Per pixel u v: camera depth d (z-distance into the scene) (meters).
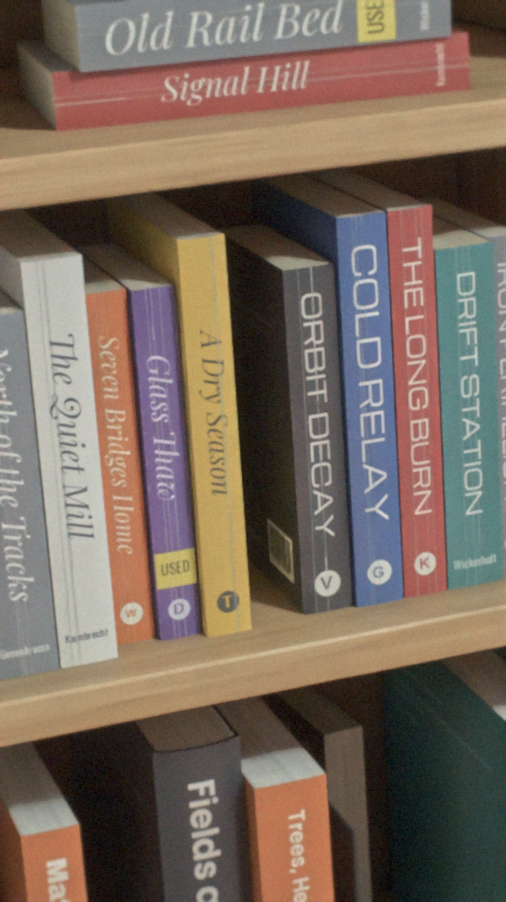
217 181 0.957
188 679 1.020
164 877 1.096
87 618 1.023
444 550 1.083
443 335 1.049
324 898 1.111
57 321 0.978
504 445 1.088
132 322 1.004
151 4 0.971
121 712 1.013
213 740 1.090
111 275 1.028
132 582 1.043
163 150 0.944
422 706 1.254
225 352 1.012
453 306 1.046
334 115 0.977
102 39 0.970
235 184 1.268
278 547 1.093
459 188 1.310
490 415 1.069
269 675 1.033
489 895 1.199
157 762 1.076
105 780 1.198
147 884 1.135
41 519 1.003
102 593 1.023
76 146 0.943
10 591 1.007
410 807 1.303
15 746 1.145
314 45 0.995
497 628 1.067
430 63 1.014
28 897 1.059
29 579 1.008
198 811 1.086
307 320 1.026
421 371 1.050
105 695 1.008
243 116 0.991
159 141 0.943
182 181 0.951
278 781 1.087
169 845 1.090
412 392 1.052
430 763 1.257
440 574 1.085
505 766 1.147
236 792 1.094
